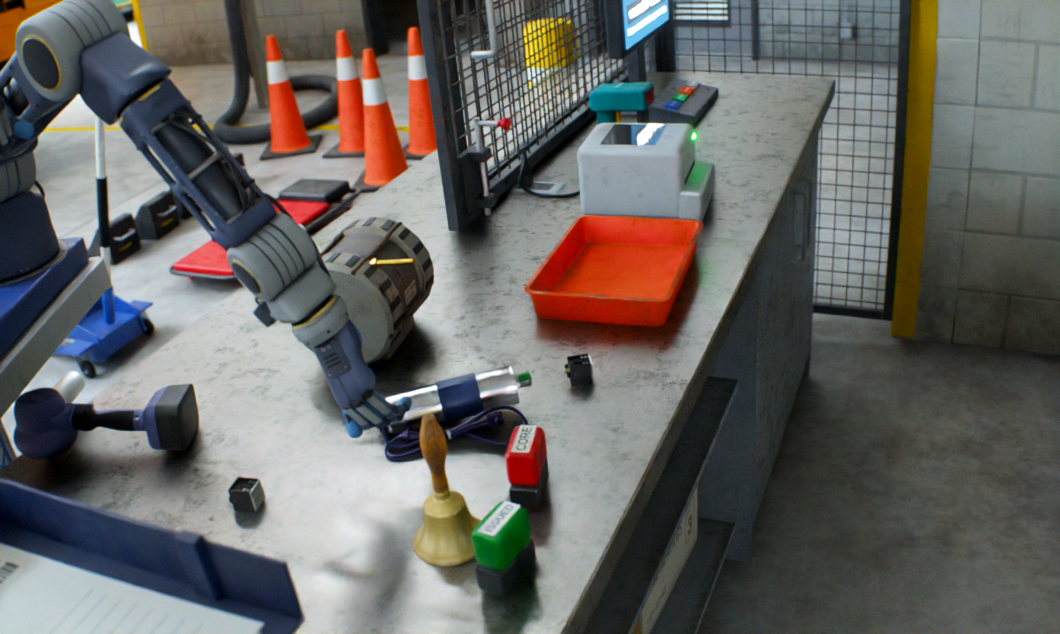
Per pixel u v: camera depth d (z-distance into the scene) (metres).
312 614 0.930
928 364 2.950
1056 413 2.639
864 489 2.454
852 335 3.156
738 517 2.210
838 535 2.311
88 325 3.487
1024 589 2.057
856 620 2.055
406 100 6.421
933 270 2.952
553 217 1.787
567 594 0.928
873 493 2.435
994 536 2.229
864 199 4.187
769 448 2.314
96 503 1.119
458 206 1.730
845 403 2.812
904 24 2.597
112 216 4.978
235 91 6.385
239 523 1.068
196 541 0.630
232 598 0.656
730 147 2.056
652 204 1.700
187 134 0.950
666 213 1.701
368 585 0.962
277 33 8.030
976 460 2.500
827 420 2.746
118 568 0.692
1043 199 2.701
